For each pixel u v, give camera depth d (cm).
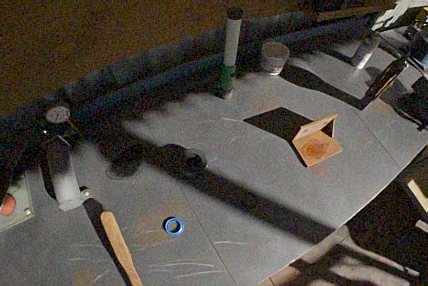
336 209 54.9
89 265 48.6
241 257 50.2
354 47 87.6
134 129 66.4
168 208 55.8
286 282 121.2
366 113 69.8
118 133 65.8
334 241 131.5
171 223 54.1
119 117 68.5
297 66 79.3
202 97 71.7
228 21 45.5
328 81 76.2
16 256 48.1
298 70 78.3
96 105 66.3
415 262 119.0
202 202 56.6
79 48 45.9
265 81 75.2
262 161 61.6
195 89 73.3
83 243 51.1
